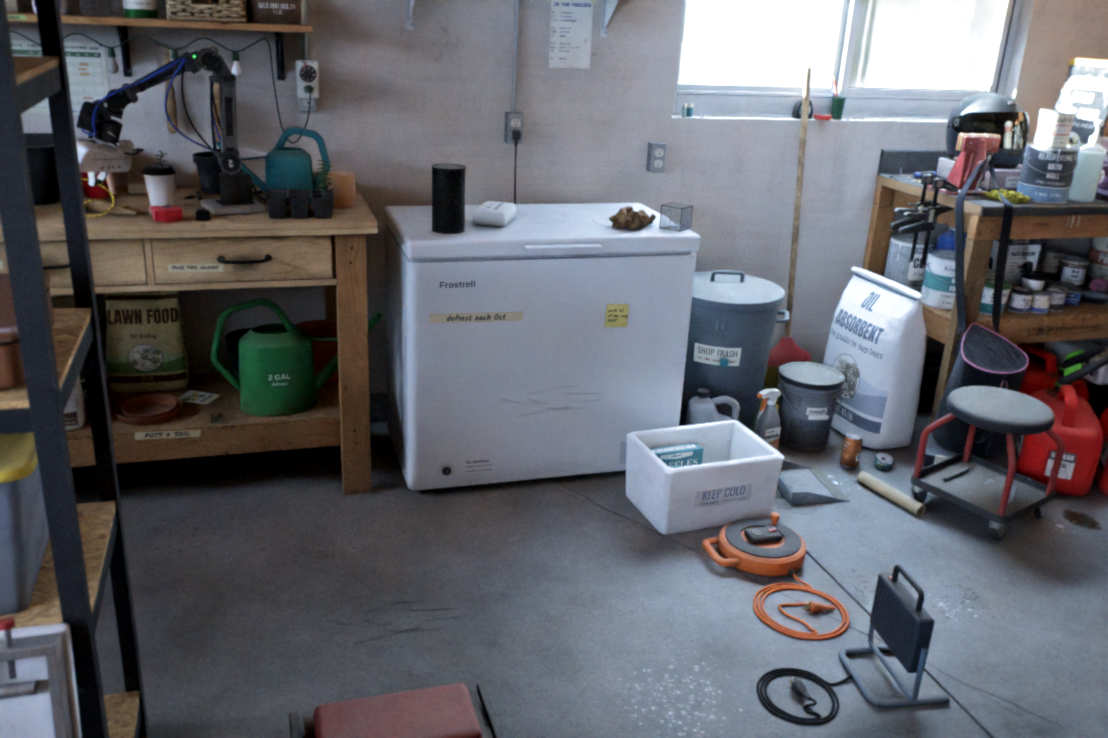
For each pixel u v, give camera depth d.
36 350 1.365
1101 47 4.050
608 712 2.250
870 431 3.645
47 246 2.632
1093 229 3.589
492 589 2.693
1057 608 2.740
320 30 3.154
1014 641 2.584
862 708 2.306
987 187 3.641
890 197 3.963
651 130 3.603
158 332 3.143
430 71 3.299
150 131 3.112
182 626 2.473
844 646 2.528
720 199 3.785
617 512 3.133
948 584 2.829
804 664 2.451
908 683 2.401
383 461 3.392
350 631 2.487
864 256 4.067
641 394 3.257
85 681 1.564
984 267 3.504
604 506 3.166
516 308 3.016
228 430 3.001
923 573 2.879
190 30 3.044
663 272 3.120
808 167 3.848
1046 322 3.682
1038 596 2.793
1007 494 2.988
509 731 2.177
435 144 3.390
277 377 3.028
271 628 2.483
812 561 2.911
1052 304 3.742
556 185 3.571
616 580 2.765
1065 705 2.352
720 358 3.521
